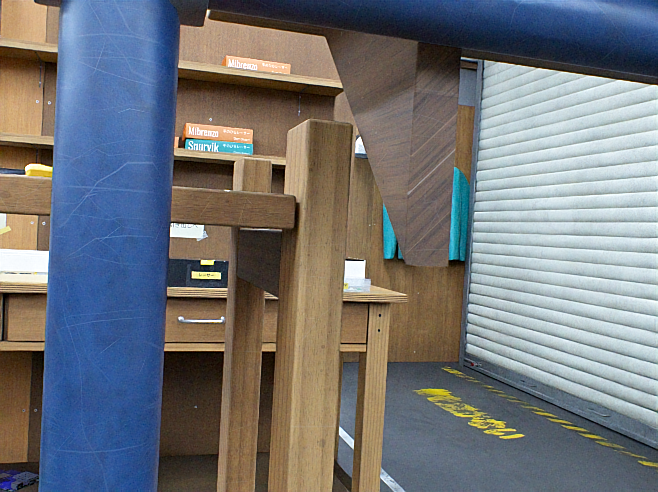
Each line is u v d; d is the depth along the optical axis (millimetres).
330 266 291
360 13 204
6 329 1473
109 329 178
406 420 3087
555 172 3641
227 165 2035
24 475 1735
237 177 472
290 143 314
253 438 466
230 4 196
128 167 178
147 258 184
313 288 289
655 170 2927
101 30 175
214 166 2024
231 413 461
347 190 291
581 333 3355
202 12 191
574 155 3478
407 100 240
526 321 3823
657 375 2861
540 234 3748
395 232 245
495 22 214
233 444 462
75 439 178
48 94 1880
